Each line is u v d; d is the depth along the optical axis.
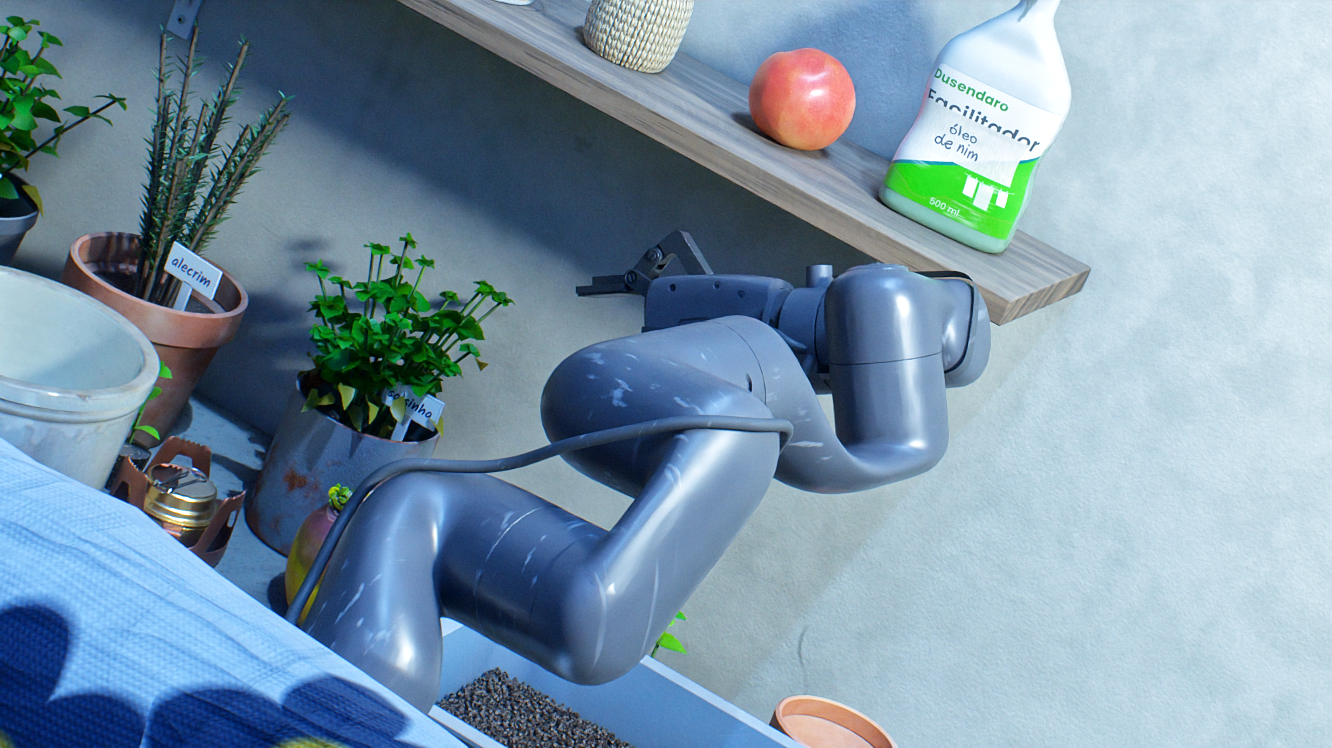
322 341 2.353
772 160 2.190
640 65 2.268
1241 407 2.244
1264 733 2.264
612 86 2.203
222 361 2.584
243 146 2.553
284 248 2.548
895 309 1.898
